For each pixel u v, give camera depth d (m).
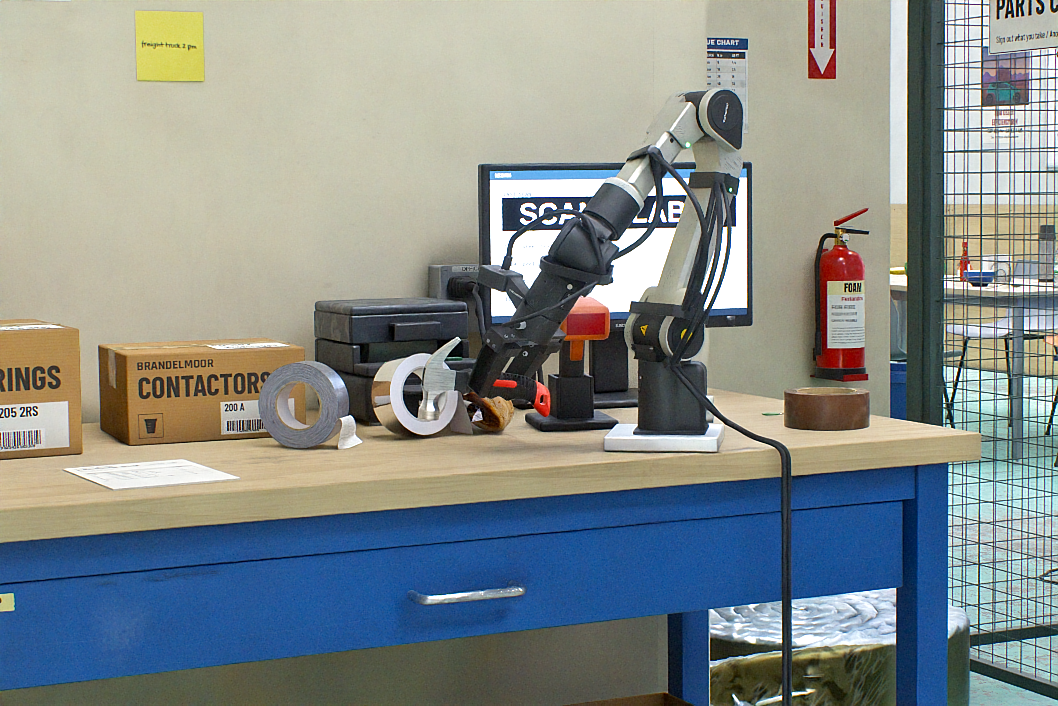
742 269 3.137
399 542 2.365
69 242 2.901
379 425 2.833
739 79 6.014
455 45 3.136
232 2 2.980
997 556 6.555
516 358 2.589
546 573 2.459
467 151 3.157
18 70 2.854
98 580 2.223
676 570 2.537
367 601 2.361
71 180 2.896
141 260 2.947
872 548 2.662
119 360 2.671
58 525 2.157
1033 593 5.962
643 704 3.076
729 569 2.570
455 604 2.409
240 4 2.986
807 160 6.136
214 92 2.977
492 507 2.413
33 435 2.531
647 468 2.460
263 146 3.015
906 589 2.705
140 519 2.195
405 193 3.117
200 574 2.272
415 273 3.133
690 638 3.271
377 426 2.826
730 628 4.339
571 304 2.505
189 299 2.982
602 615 2.496
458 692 3.211
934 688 2.705
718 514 2.548
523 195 3.011
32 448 2.531
